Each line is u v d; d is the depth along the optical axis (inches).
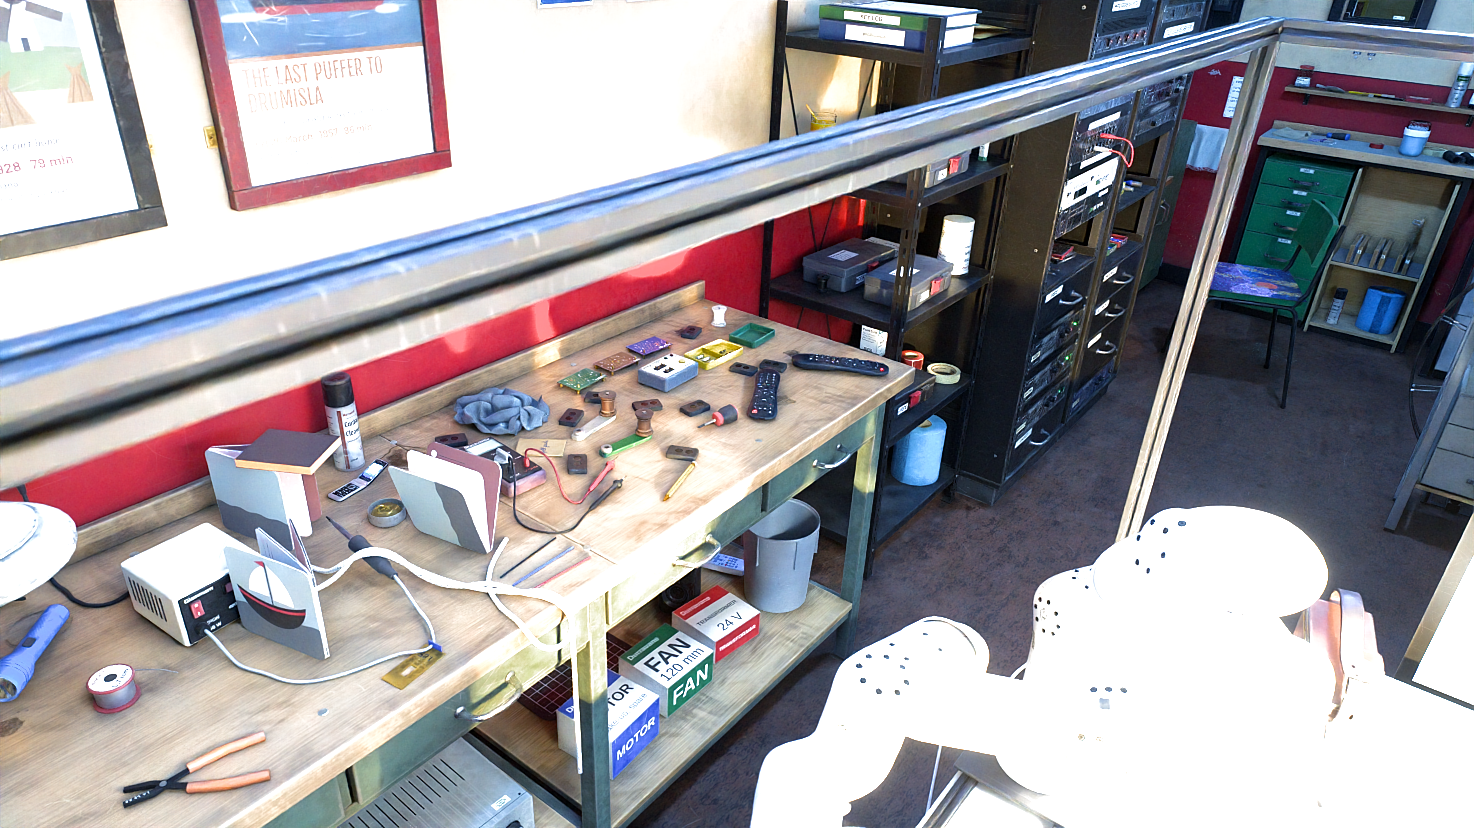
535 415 75.89
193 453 63.57
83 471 58.43
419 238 14.24
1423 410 164.34
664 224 17.56
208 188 58.92
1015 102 27.52
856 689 36.88
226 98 57.24
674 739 83.42
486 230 14.99
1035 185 112.87
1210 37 42.40
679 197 17.23
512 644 55.24
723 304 106.38
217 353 11.50
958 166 103.71
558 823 75.46
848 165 21.95
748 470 71.71
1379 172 185.66
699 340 92.27
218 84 56.64
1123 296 151.76
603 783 72.15
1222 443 151.18
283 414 67.89
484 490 60.88
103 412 10.80
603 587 60.58
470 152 73.33
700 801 87.56
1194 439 151.97
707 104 93.42
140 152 54.51
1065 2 103.87
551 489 68.39
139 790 44.45
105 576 58.05
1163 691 40.79
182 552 54.52
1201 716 40.20
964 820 50.80
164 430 11.28
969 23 95.39
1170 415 63.78
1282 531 37.64
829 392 83.62
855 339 133.71
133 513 60.87
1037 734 40.88
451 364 78.50
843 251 113.35
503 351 82.58
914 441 124.79
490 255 14.26
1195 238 210.44
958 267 115.05
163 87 55.17
